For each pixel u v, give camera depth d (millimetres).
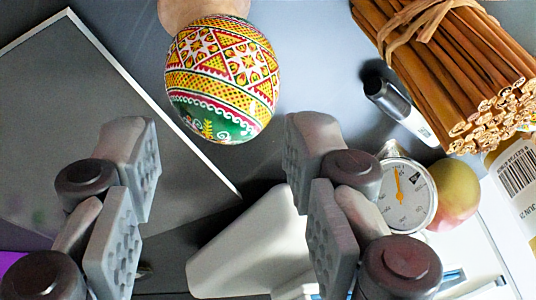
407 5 146
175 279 506
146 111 211
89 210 62
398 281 51
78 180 68
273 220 307
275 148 296
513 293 2193
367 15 176
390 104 254
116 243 61
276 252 319
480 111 128
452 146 141
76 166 71
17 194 240
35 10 150
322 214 66
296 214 300
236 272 345
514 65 121
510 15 234
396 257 54
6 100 173
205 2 152
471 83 124
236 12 151
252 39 129
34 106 183
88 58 170
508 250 2171
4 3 142
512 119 137
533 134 264
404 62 154
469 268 2498
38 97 179
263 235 313
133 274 70
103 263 54
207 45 123
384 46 175
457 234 2631
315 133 86
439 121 144
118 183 73
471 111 125
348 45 223
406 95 282
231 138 128
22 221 270
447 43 136
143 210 82
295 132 88
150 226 330
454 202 357
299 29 204
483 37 133
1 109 177
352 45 224
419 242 57
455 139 138
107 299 58
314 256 73
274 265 351
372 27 183
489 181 2368
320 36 212
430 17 143
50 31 151
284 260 345
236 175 314
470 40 133
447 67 133
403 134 332
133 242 71
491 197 2337
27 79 168
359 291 56
